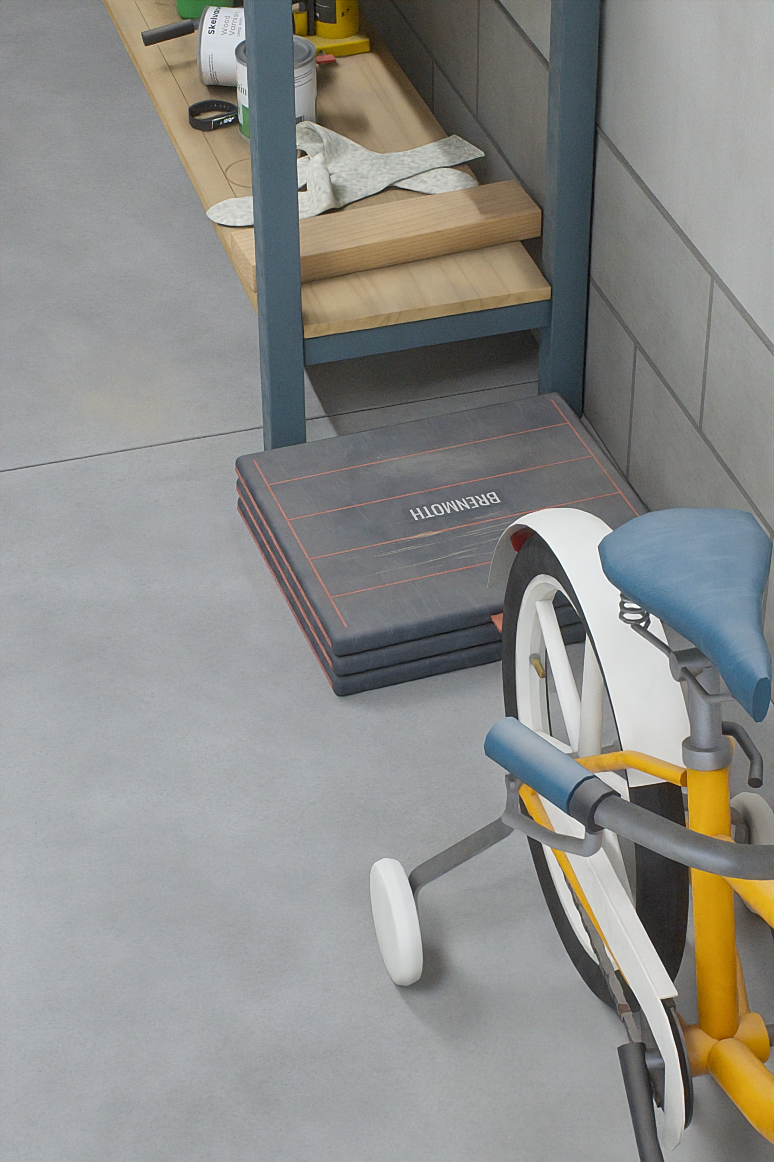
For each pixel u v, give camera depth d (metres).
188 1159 2.236
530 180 3.228
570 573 2.161
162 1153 2.241
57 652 2.814
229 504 3.039
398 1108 2.280
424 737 2.691
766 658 1.820
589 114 2.920
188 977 2.413
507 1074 2.311
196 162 3.317
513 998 2.387
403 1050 2.336
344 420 3.184
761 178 2.517
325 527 2.857
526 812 2.492
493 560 2.419
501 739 1.581
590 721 2.267
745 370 2.633
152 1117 2.275
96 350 3.324
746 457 2.675
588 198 2.987
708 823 1.965
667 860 2.104
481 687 2.757
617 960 2.094
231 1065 2.323
